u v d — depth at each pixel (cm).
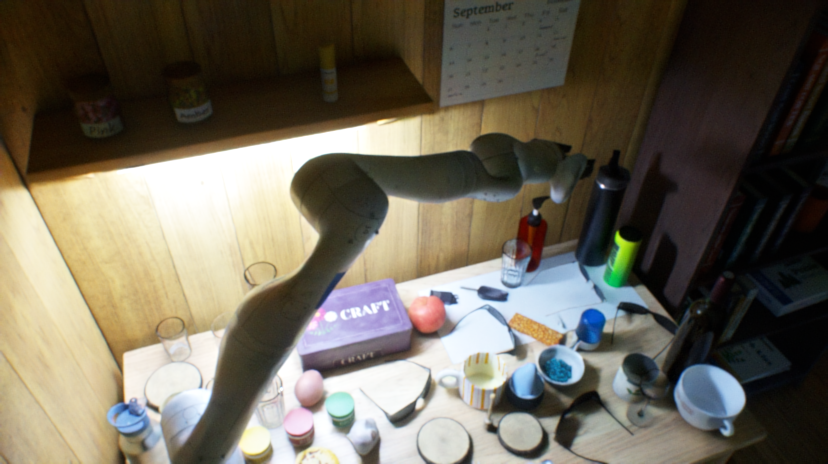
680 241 146.7
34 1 90.6
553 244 168.9
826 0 102.1
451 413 127.5
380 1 108.0
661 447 122.5
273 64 109.1
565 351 135.4
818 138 130.7
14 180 103.2
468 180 87.9
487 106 130.7
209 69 105.8
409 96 105.7
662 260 154.7
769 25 111.3
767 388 211.0
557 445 122.6
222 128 98.2
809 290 188.2
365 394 128.8
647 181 153.4
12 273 92.9
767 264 155.3
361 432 118.4
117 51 99.0
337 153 75.5
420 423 125.8
